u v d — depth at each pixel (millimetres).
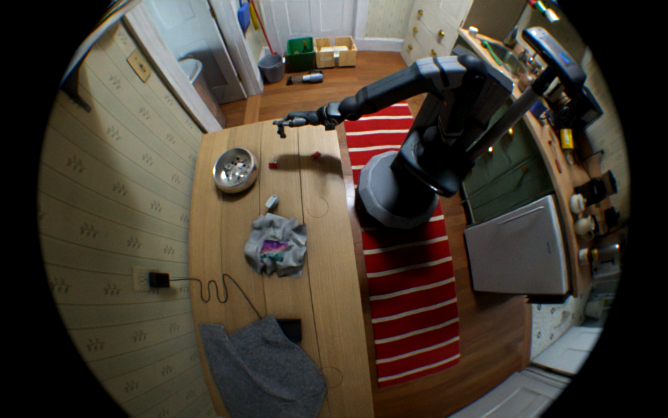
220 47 1193
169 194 580
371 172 1263
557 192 566
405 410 958
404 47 1933
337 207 674
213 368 484
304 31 1851
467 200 1370
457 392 974
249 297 580
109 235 302
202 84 1191
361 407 455
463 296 1245
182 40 1004
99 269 249
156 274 421
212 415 409
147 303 383
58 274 125
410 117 1728
